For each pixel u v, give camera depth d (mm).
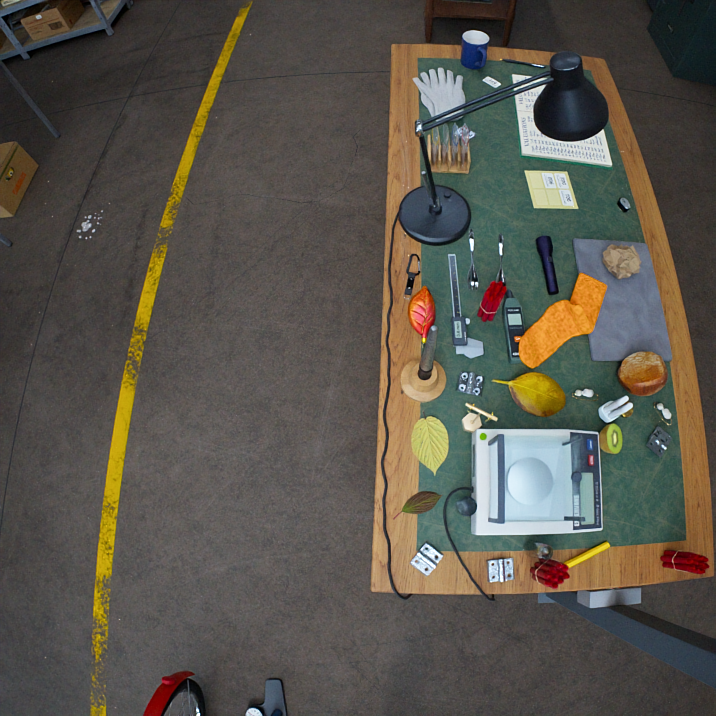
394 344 923
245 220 1972
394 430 865
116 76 2488
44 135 2361
